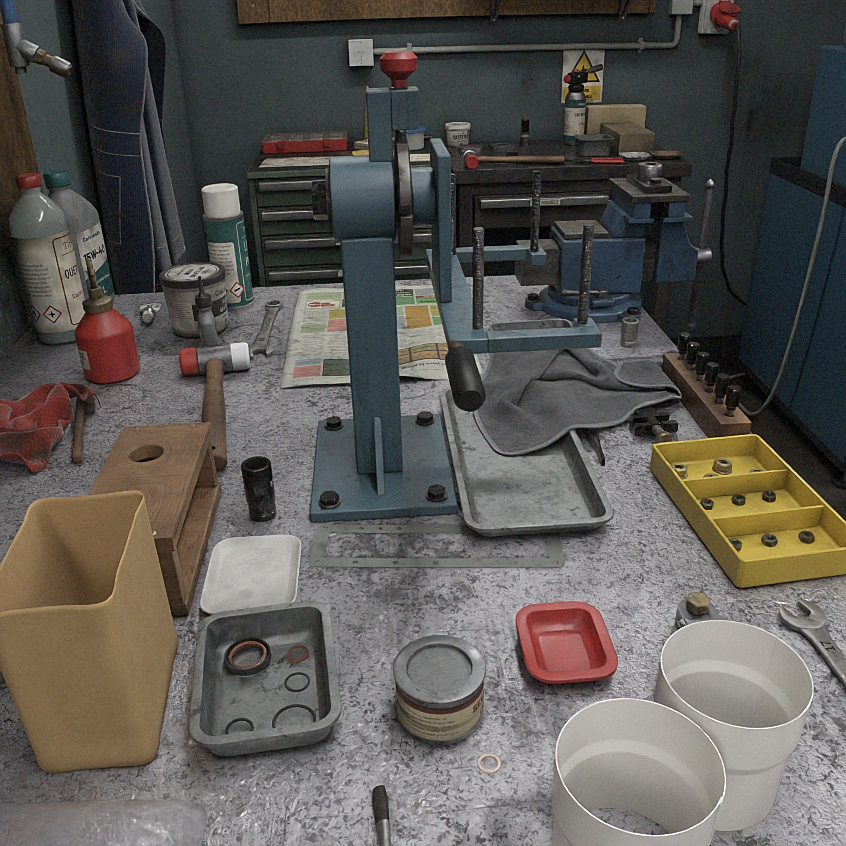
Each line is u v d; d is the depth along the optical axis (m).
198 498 0.840
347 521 0.822
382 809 0.522
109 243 1.732
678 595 0.710
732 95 2.748
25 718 0.529
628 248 1.258
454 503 0.824
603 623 0.656
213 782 0.552
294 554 0.770
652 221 1.224
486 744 0.575
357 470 0.876
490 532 0.782
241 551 0.779
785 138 2.830
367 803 0.535
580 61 2.662
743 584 0.711
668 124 2.782
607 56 2.662
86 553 0.623
